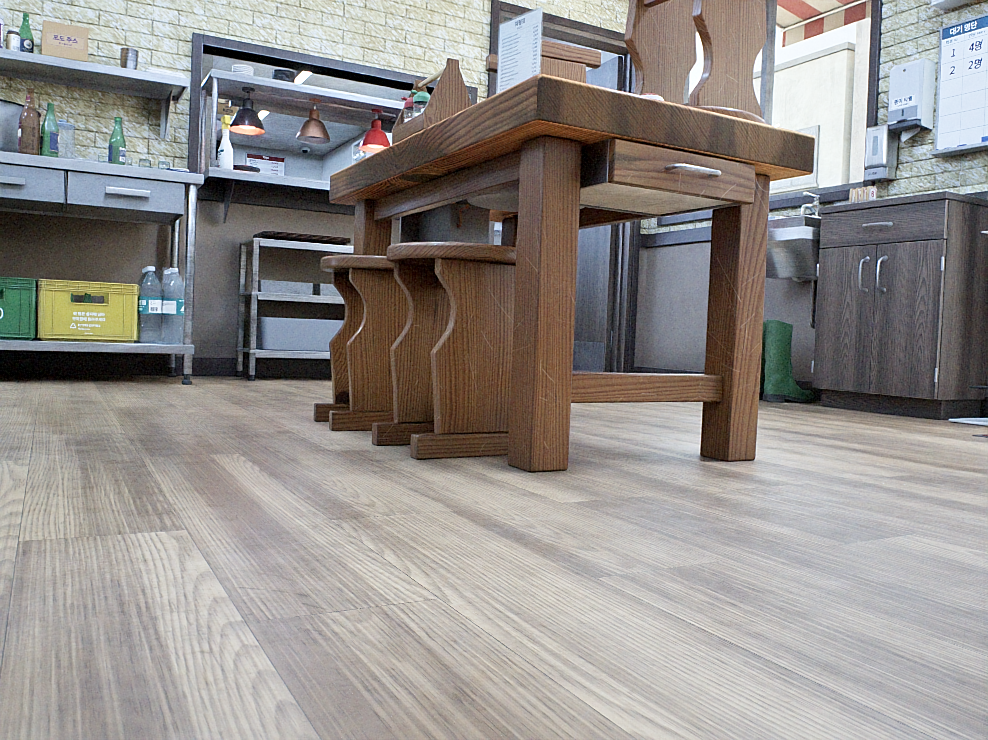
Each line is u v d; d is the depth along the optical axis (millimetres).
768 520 1207
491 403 1730
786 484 1525
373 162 2140
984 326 3161
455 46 4393
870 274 3284
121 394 2761
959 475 1713
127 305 3257
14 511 1064
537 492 1355
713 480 1539
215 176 3558
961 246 3061
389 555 941
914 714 577
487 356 1718
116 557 882
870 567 967
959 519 1261
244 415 2295
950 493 1491
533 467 1544
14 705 534
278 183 3690
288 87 3834
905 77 3421
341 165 10451
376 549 964
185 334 3292
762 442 2162
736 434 1789
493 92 4493
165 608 733
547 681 614
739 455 1797
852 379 3351
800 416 3000
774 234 3704
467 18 4420
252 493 1250
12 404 2313
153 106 3696
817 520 1219
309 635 686
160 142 3721
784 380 3687
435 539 1022
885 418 3059
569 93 1454
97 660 613
